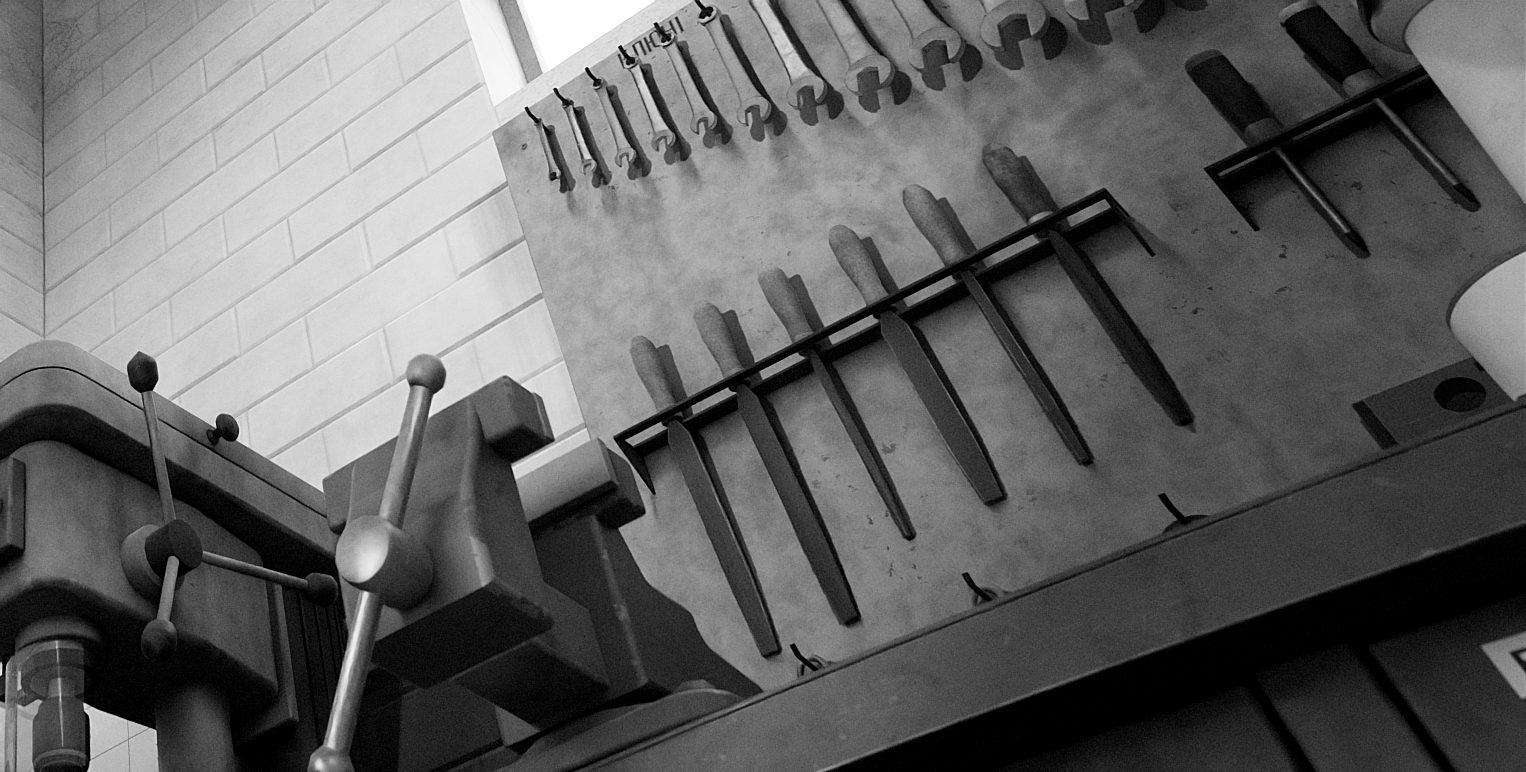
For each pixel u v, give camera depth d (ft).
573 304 6.370
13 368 5.580
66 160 10.102
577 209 6.614
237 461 5.984
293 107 8.617
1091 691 2.502
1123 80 5.270
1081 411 4.831
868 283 5.351
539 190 6.824
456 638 2.917
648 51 6.794
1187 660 2.446
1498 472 2.253
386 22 8.413
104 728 7.185
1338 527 2.338
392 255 7.440
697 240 6.104
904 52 5.896
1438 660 2.331
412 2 8.341
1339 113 4.670
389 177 7.739
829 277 5.630
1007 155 5.220
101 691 5.541
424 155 7.647
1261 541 2.391
